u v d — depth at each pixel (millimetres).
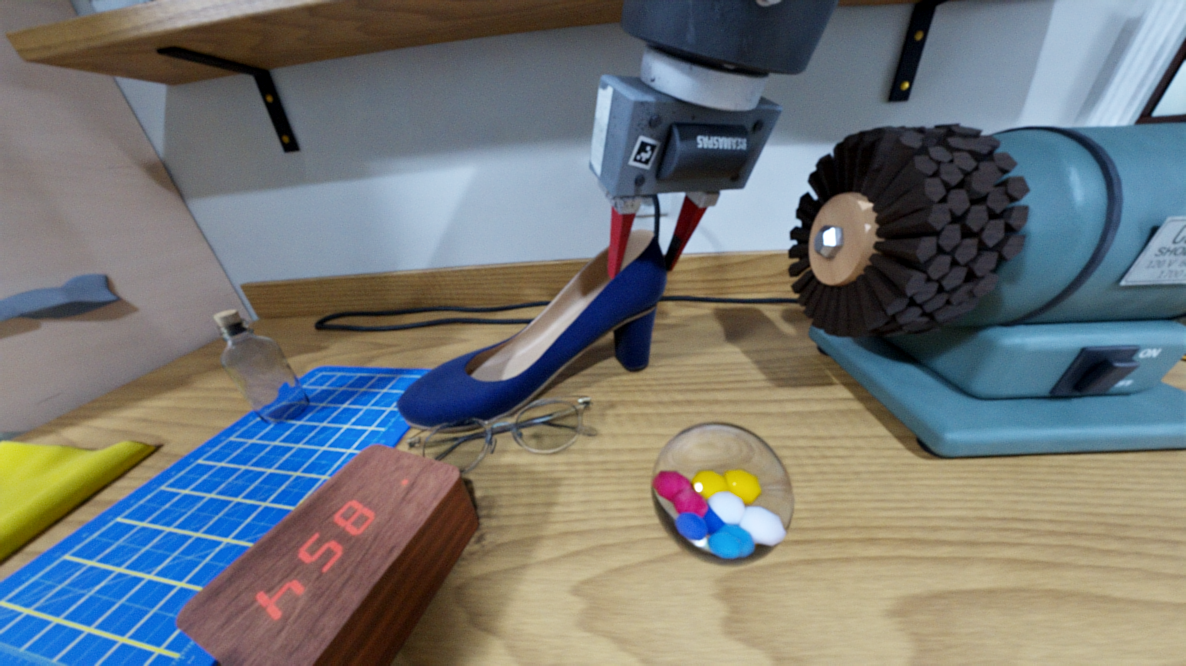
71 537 194
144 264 413
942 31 337
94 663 138
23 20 314
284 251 492
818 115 382
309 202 455
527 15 312
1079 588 142
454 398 256
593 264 310
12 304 306
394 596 137
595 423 266
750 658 133
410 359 377
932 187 151
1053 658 123
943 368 230
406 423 269
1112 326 187
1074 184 152
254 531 193
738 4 123
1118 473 189
